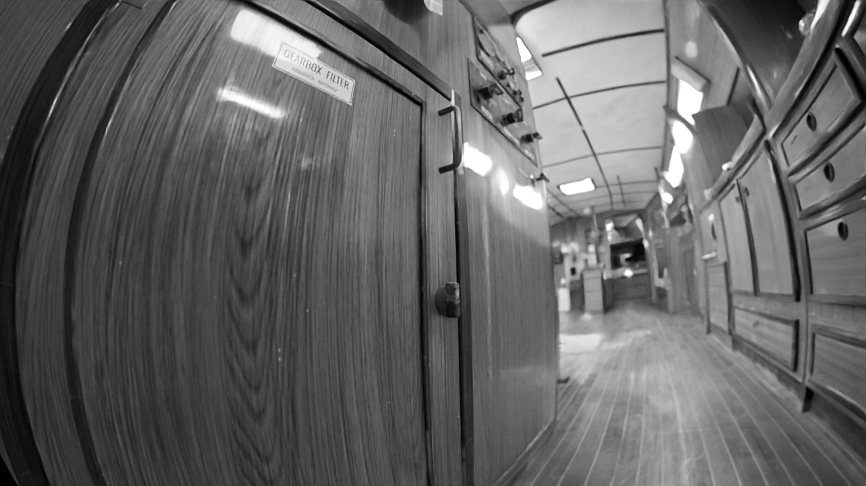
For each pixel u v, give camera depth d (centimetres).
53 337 5.9
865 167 14.3
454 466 36.0
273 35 24.4
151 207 14.5
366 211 32.9
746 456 29.5
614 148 290.1
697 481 31.2
